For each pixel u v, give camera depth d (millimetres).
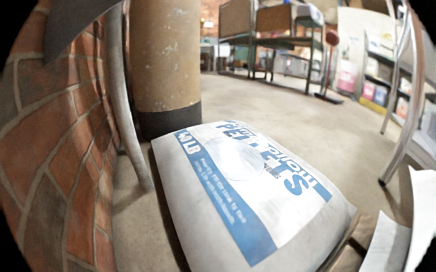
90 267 83
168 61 408
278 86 2029
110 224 229
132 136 270
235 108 954
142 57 380
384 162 421
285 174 260
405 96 1095
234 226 180
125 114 241
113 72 190
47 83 84
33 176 51
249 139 384
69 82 158
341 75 2265
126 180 370
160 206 310
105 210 235
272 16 1571
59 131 129
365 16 1176
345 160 465
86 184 192
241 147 344
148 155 486
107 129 411
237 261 143
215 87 1651
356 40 1807
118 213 268
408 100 1034
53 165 101
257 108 973
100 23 264
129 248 200
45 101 86
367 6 1245
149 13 298
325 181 259
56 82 110
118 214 266
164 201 325
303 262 138
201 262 157
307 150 533
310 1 2991
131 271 156
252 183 244
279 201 210
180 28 370
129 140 266
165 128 520
